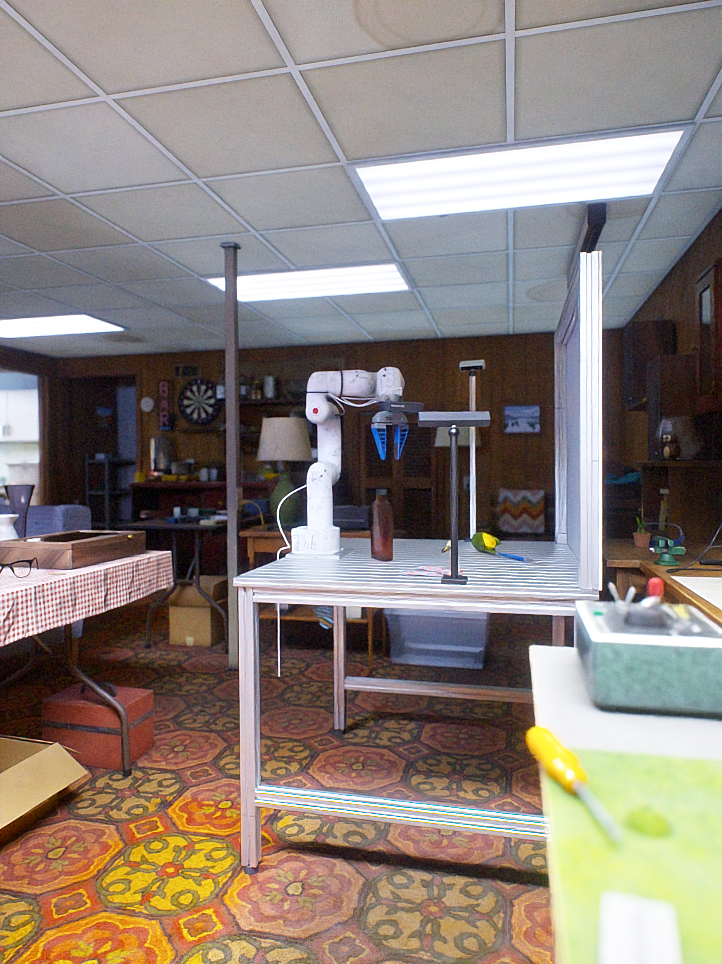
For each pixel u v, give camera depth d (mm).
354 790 2137
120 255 3560
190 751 2441
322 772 2265
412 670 3389
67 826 1935
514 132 2281
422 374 5944
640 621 688
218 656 3669
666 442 2714
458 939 1460
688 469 2661
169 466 6302
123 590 2140
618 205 2930
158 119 2177
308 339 5943
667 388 2968
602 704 658
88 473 7331
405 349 5976
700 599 1407
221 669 3432
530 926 1500
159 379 6553
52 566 2038
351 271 3851
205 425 6448
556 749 526
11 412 7879
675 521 2676
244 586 1675
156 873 1707
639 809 451
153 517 6029
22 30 1731
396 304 4685
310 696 3017
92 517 7398
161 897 1611
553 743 537
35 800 1829
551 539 5445
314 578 1662
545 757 529
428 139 2324
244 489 5830
